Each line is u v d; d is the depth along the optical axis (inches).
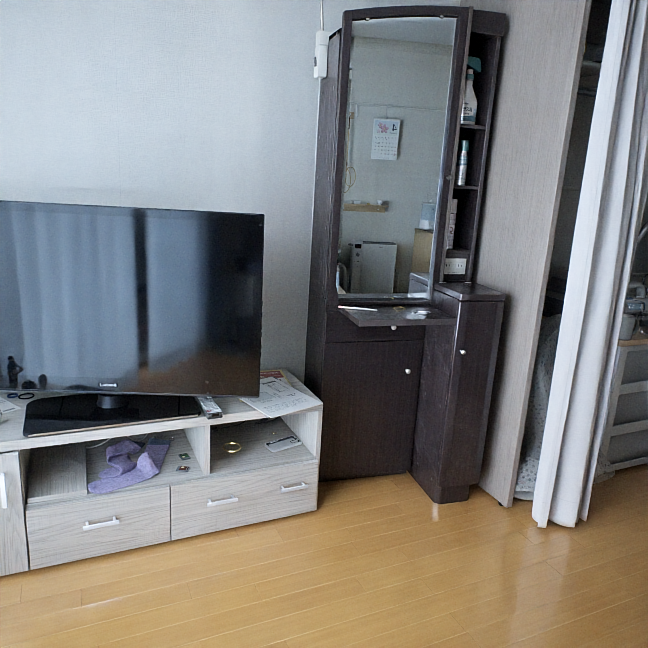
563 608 64.18
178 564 67.75
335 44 72.57
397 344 83.41
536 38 72.82
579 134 102.95
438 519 79.76
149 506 68.81
